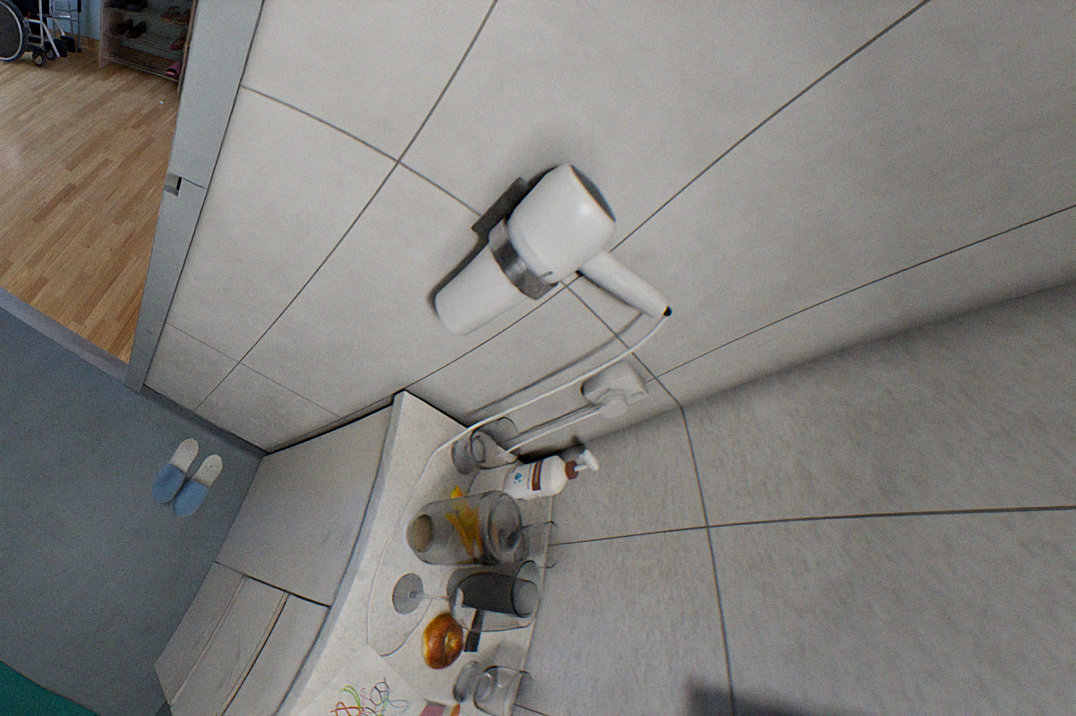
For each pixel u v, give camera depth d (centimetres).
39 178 198.6
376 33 26.2
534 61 17.9
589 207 16.5
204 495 117.9
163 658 81.3
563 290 28.7
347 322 57.1
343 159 38.3
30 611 96.7
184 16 217.4
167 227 62.7
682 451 16.9
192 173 51.2
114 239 179.1
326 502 65.5
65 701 79.5
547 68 17.4
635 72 11.1
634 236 18.3
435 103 27.4
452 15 20.5
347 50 29.2
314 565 55.1
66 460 125.6
